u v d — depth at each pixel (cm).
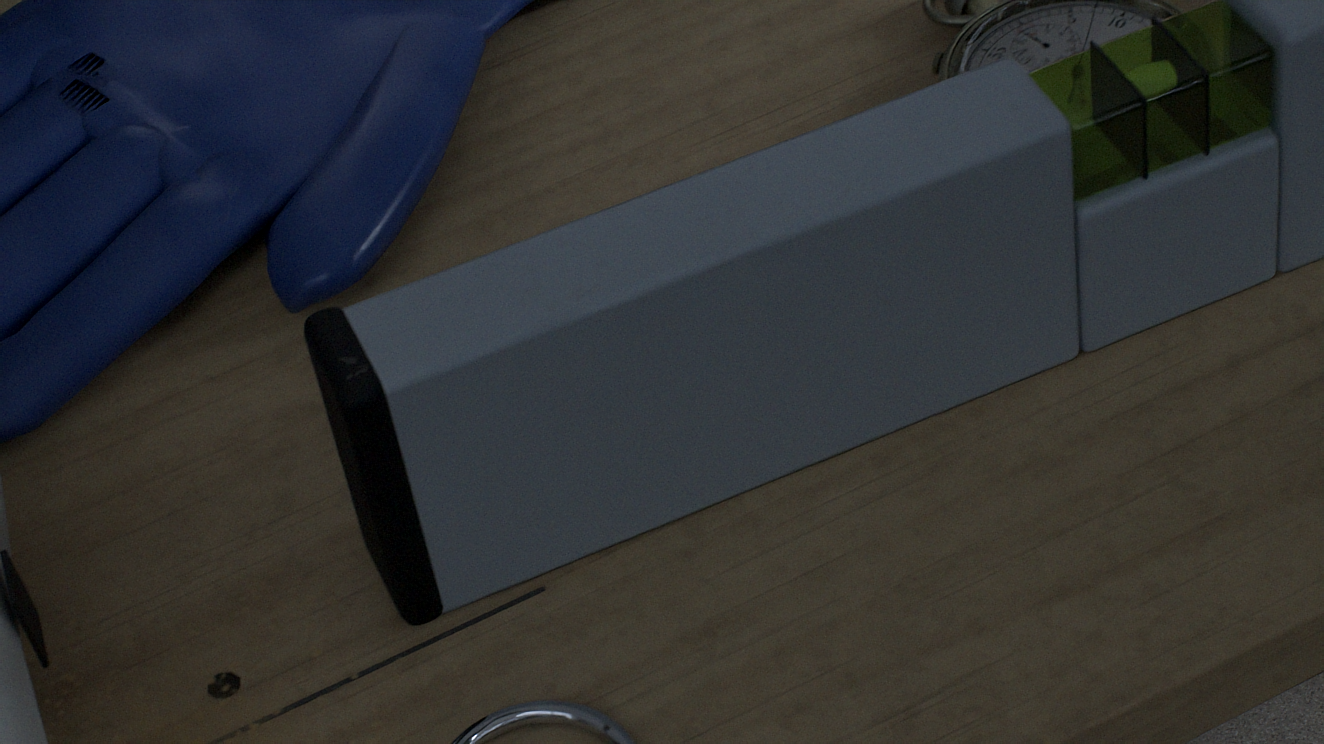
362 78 58.0
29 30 60.4
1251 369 51.5
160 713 48.9
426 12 59.3
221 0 60.3
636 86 59.2
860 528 49.9
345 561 50.9
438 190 57.6
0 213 57.3
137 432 53.8
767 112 58.1
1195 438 50.5
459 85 57.6
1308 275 53.0
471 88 59.8
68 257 56.0
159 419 54.0
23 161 57.4
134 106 58.1
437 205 57.3
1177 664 47.0
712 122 58.1
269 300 55.9
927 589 48.8
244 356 54.9
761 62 59.2
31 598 51.1
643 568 49.9
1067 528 49.4
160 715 48.9
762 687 47.7
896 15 59.8
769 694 47.6
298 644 49.6
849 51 59.1
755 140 57.5
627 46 60.1
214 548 51.5
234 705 48.8
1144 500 49.6
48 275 55.8
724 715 47.4
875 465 50.9
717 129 57.9
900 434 51.4
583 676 48.4
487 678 48.6
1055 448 50.7
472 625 49.5
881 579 49.1
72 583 51.3
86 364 53.9
